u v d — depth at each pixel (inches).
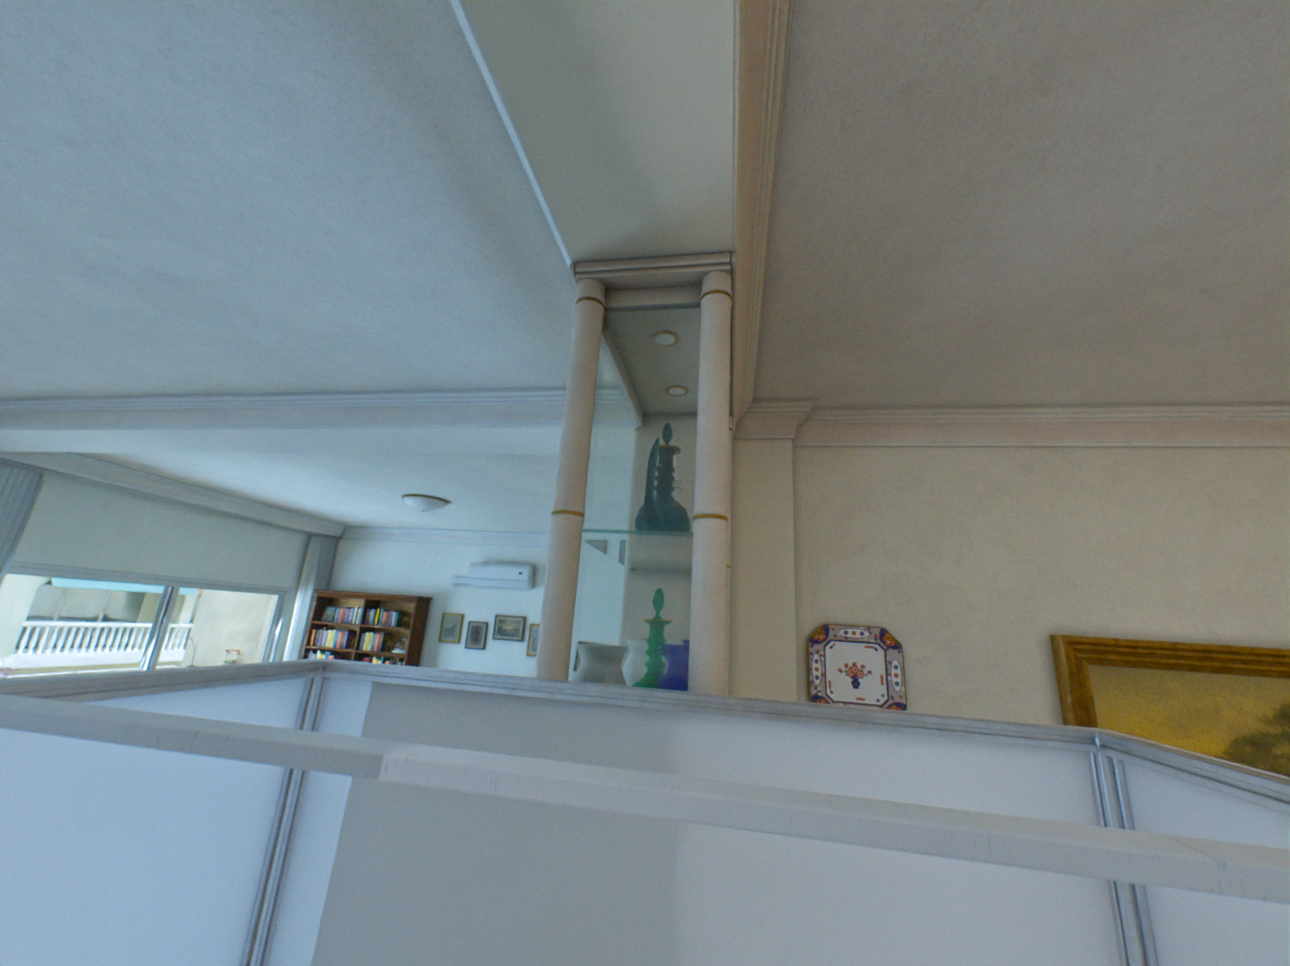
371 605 256.66
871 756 33.22
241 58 40.20
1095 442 87.85
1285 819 21.28
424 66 39.87
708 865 33.04
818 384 85.95
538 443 105.34
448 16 36.41
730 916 32.08
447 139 45.91
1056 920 29.42
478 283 65.66
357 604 264.94
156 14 37.54
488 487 171.17
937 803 31.92
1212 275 55.85
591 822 34.88
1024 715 78.98
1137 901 28.25
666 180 41.11
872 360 77.45
